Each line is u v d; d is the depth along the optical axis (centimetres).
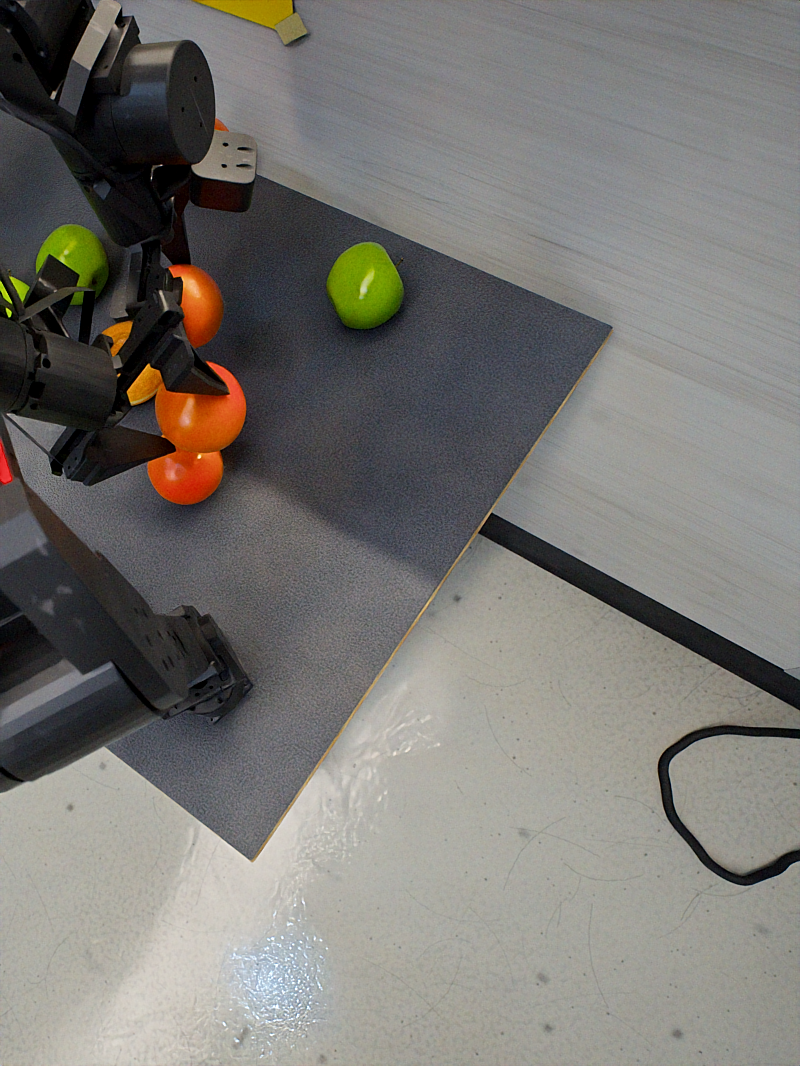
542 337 63.1
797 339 57.8
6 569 19.7
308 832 130.9
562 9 46.7
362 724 132.9
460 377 64.0
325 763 132.8
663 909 116.4
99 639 22.3
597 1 45.1
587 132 53.1
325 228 70.2
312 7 57.9
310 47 61.5
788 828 115.1
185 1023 128.5
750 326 59.5
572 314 63.0
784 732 111.2
